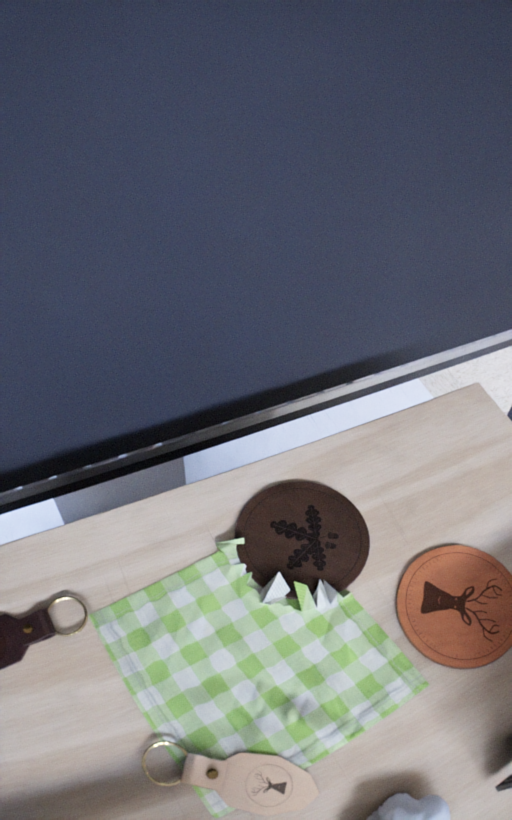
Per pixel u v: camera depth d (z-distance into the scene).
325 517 0.451
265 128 0.447
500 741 0.338
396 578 0.423
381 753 0.336
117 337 0.538
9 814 0.289
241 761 0.328
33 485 0.640
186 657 0.376
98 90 0.367
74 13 0.318
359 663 0.378
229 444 1.336
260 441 1.346
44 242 0.436
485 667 0.376
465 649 0.382
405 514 0.460
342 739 0.342
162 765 0.325
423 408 0.533
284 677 0.370
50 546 0.424
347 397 0.801
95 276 0.480
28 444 0.582
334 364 0.708
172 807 0.307
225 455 1.316
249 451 1.326
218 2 0.353
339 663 0.378
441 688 0.366
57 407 0.565
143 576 0.415
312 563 0.425
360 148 0.499
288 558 0.427
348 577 0.418
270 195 0.498
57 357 0.522
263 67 0.406
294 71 0.418
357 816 0.307
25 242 0.428
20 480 0.614
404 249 0.617
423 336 0.748
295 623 0.396
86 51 0.342
